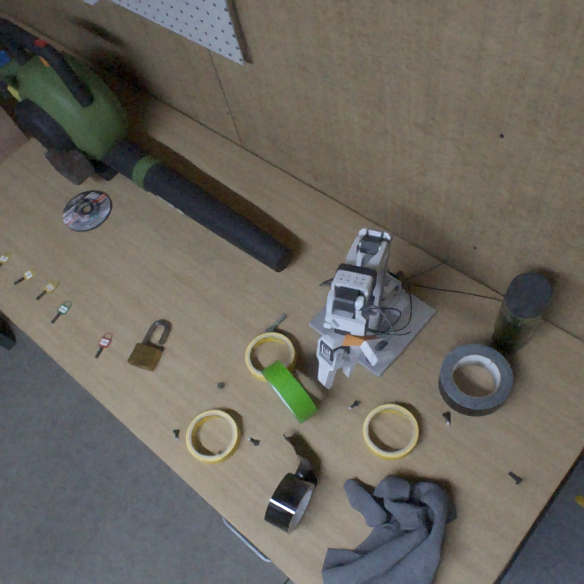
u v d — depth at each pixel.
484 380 1.035
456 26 0.691
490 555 0.908
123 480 1.956
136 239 1.290
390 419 1.027
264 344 1.129
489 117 0.772
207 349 1.141
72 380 2.156
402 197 1.078
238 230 1.162
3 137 1.425
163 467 1.957
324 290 1.165
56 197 1.382
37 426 2.091
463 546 0.919
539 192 0.821
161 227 1.296
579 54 0.614
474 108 0.777
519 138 0.765
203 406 1.088
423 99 0.830
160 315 1.192
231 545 1.813
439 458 0.985
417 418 1.021
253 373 1.078
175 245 1.268
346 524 0.958
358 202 1.210
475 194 0.923
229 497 1.005
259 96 1.137
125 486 1.946
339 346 0.857
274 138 1.235
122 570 1.825
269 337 1.113
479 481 0.960
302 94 1.029
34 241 1.329
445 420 1.013
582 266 0.887
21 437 2.081
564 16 0.592
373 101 0.910
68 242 1.314
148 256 1.265
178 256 1.253
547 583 1.303
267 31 0.951
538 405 1.002
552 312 1.045
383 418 1.030
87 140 1.238
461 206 0.975
